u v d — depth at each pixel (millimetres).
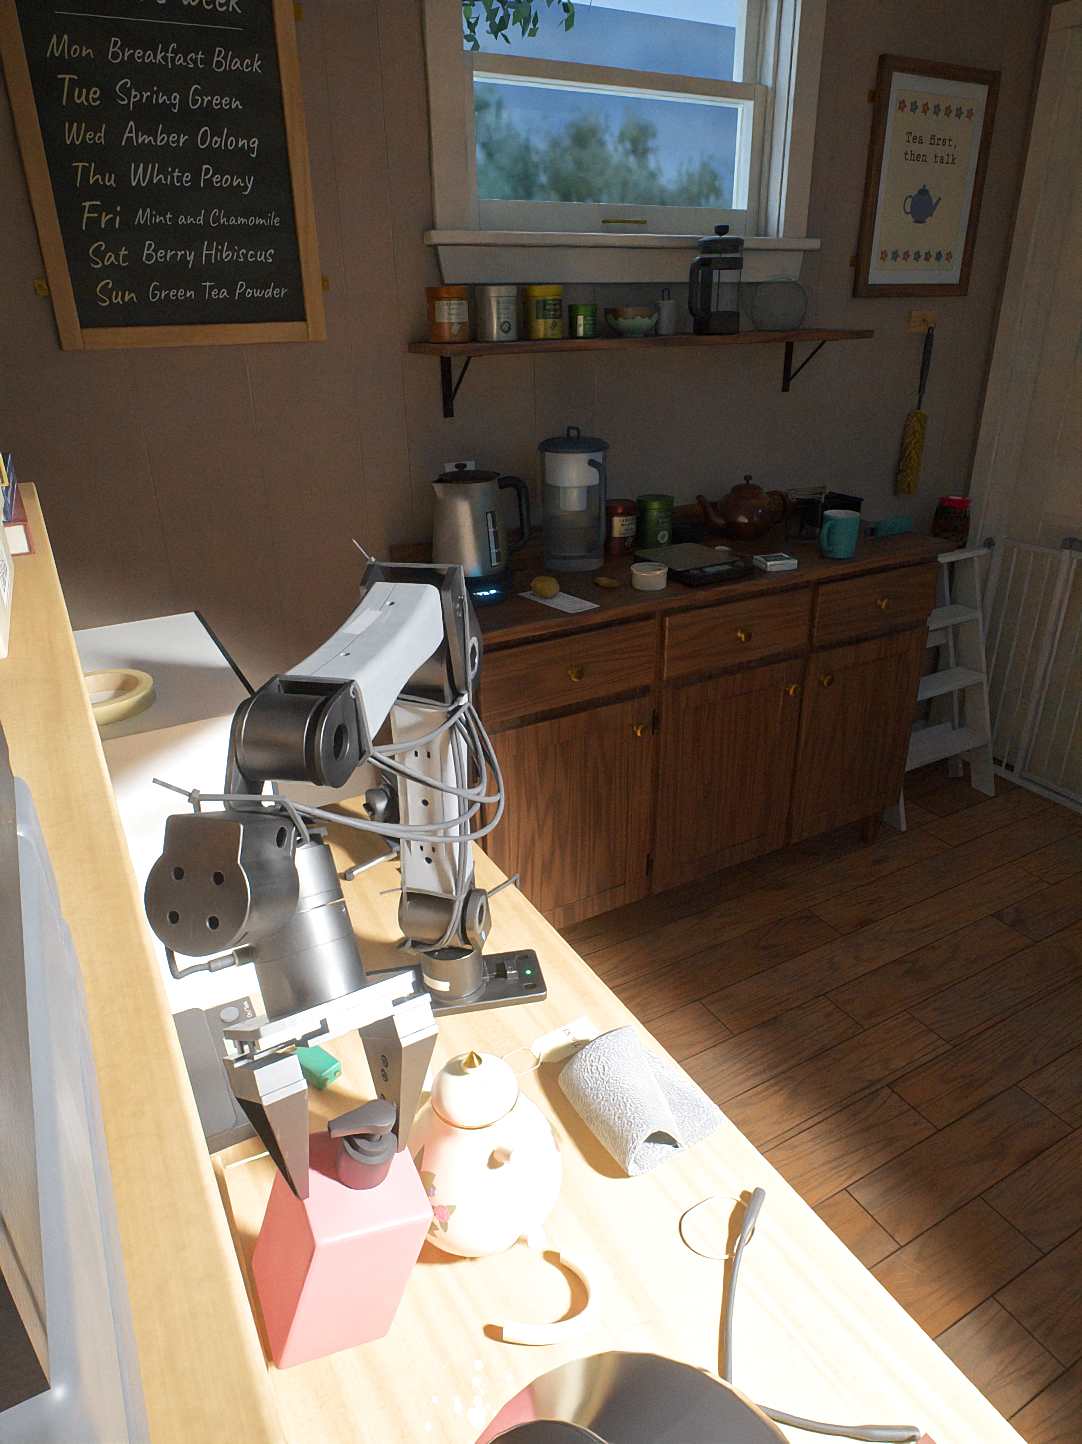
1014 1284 1428
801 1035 1923
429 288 1714
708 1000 2025
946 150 2289
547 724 1799
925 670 3040
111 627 1073
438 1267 686
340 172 1654
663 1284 671
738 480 2362
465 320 1744
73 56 1402
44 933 166
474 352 1693
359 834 1249
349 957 544
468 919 870
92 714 405
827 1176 1612
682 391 2181
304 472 1817
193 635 1042
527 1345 633
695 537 2171
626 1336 637
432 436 1919
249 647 1891
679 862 2148
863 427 2508
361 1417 592
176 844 470
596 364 2044
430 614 705
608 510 2070
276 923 498
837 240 2241
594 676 1813
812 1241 700
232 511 1777
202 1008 938
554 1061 870
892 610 2183
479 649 816
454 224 1769
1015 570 2825
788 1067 1844
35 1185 107
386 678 624
